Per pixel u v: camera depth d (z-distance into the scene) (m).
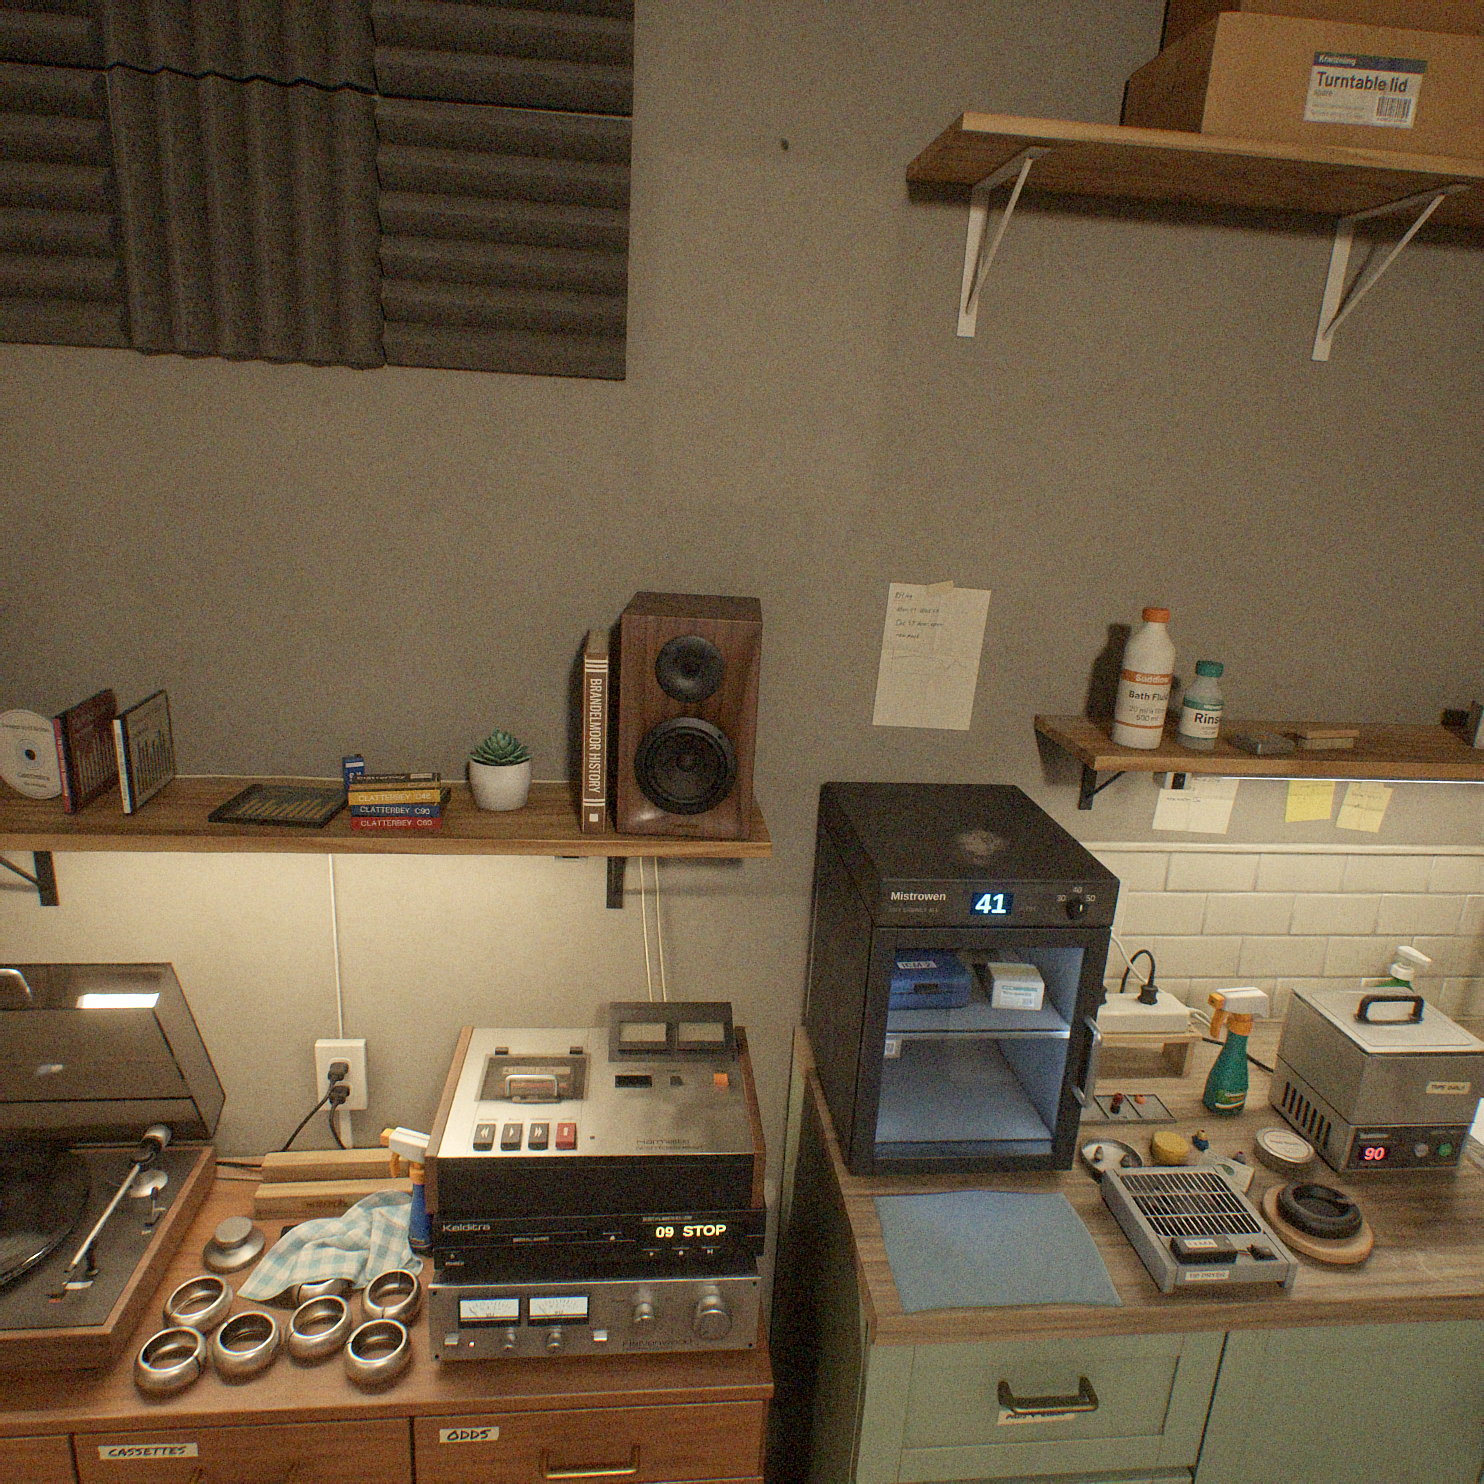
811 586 1.463
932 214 1.343
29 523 1.337
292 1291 1.341
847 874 1.352
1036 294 1.384
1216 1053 1.635
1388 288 1.429
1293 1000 1.459
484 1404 1.234
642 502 1.407
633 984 1.611
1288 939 1.704
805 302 1.357
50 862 1.459
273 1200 1.479
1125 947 1.676
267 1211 1.483
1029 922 1.217
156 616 1.385
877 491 1.435
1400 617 1.568
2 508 1.328
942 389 1.406
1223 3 1.159
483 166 1.241
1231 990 1.447
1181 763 1.365
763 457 1.407
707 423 1.387
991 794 1.491
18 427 1.304
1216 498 1.487
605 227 1.269
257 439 1.336
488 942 1.566
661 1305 1.269
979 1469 1.206
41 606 1.367
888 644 1.497
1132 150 1.143
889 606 1.482
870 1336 1.141
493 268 1.274
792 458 1.411
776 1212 1.759
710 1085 1.361
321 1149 1.636
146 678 1.406
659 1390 1.256
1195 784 1.611
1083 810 1.605
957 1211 1.264
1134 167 1.209
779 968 1.629
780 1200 1.753
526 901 1.554
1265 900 1.678
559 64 1.235
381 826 1.293
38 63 1.193
